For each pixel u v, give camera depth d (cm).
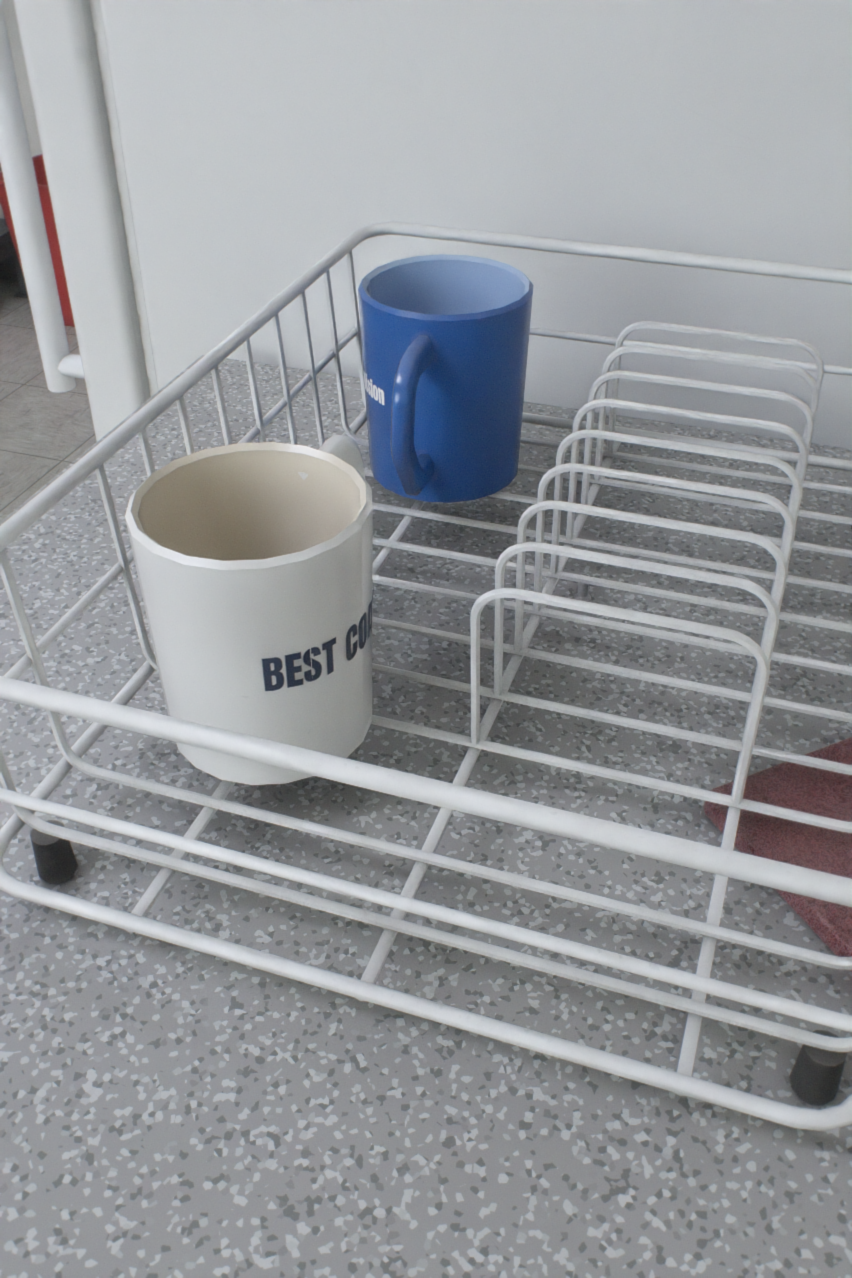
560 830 27.5
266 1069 35.8
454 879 41.7
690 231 66.6
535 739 47.6
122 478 64.9
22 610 39.3
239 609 37.1
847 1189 32.7
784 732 47.9
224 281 78.4
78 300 83.2
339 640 39.5
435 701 49.6
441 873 42.0
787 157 62.8
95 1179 33.0
